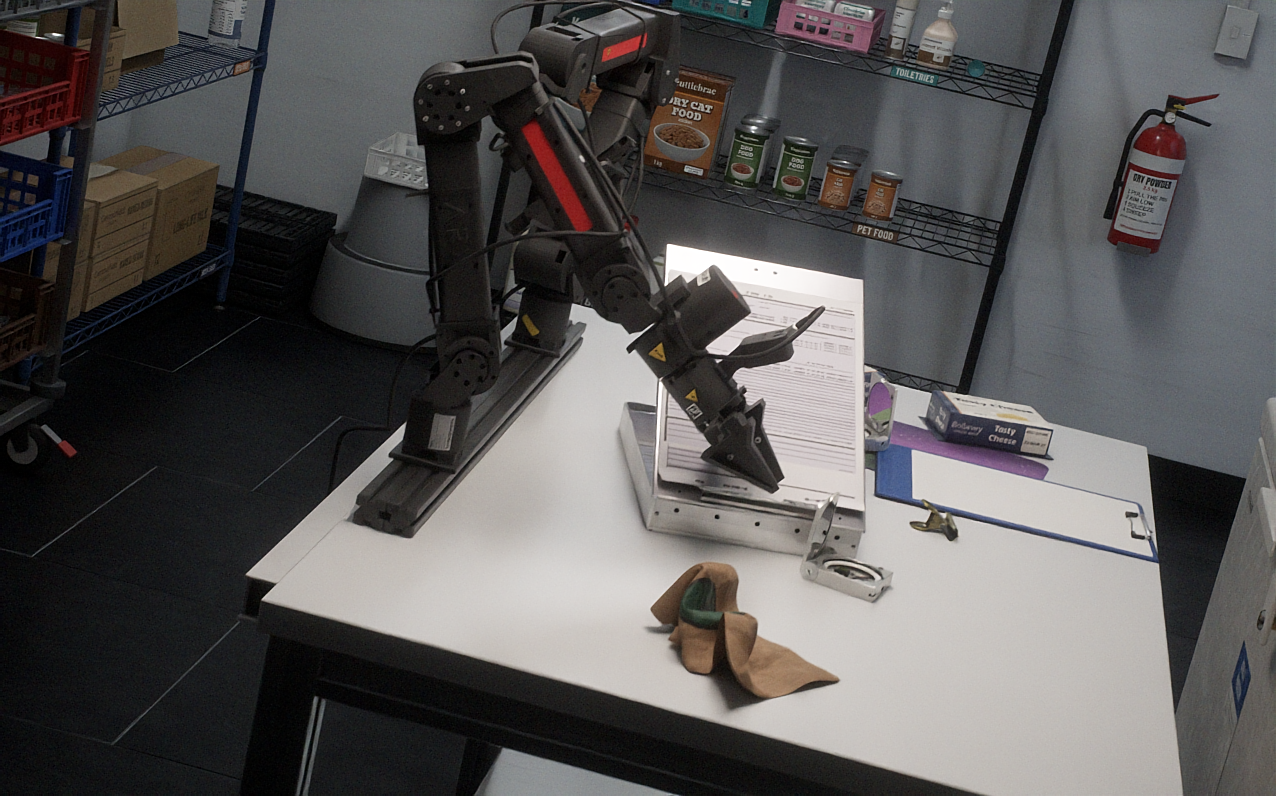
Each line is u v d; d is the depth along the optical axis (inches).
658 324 93.59
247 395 213.46
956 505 107.77
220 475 192.72
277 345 229.77
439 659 81.21
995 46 236.05
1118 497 115.15
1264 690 119.68
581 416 109.49
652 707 80.28
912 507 106.84
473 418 101.86
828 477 98.34
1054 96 236.19
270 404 212.39
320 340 234.31
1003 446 118.28
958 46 236.70
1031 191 238.83
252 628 165.47
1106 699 89.44
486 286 93.05
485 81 89.97
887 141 240.21
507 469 100.17
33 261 188.19
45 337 182.76
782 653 85.98
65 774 140.31
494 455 101.57
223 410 208.18
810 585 94.43
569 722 81.37
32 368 192.16
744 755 80.12
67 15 182.92
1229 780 123.27
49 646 156.18
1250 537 137.81
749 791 81.12
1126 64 234.22
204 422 204.16
